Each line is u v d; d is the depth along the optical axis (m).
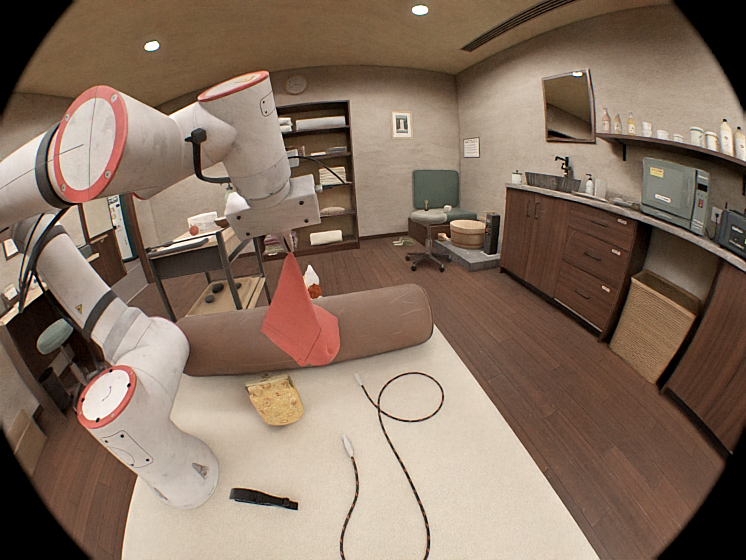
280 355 0.441
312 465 0.295
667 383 0.522
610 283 0.991
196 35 0.977
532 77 1.513
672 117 0.446
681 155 0.491
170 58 1.104
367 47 1.936
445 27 1.447
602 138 1.001
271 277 2.386
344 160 2.895
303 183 0.318
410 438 0.340
